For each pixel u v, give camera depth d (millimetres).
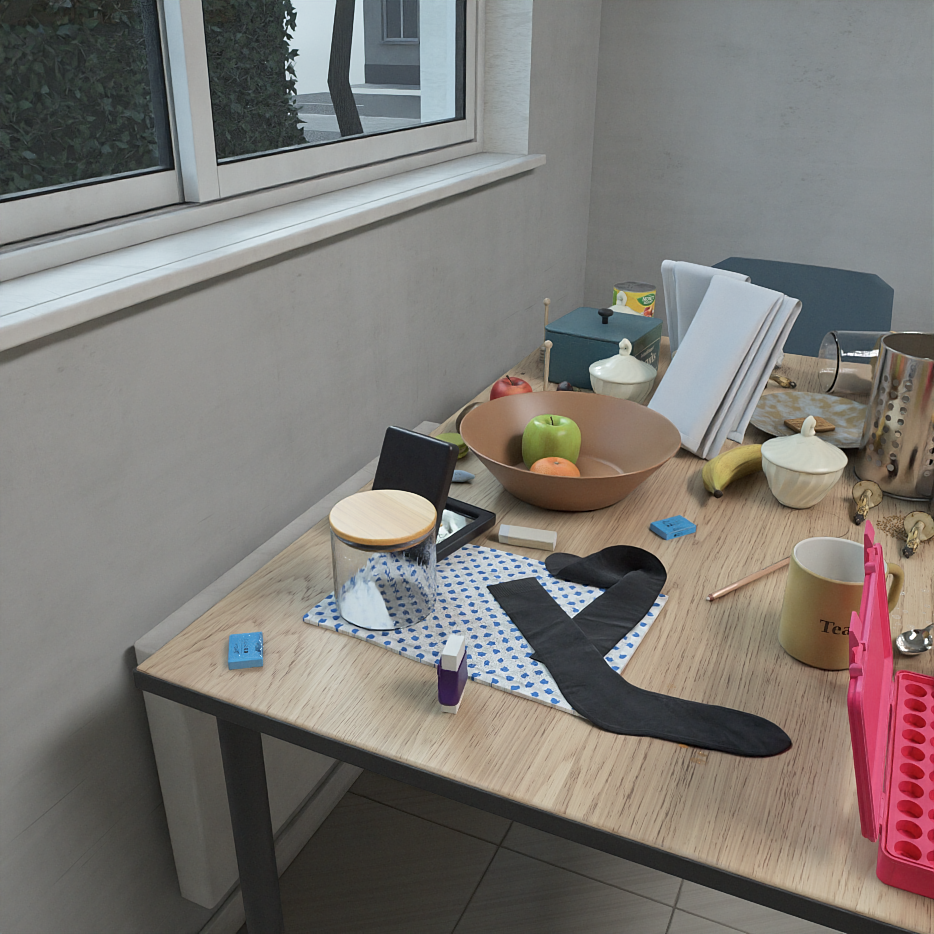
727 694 807
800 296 1978
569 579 959
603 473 1193
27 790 984
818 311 1968
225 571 1244
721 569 995
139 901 1201
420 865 1547
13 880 988
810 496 1097
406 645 862
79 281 958
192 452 1134
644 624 895
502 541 1039
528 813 695
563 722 774
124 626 1080
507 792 702
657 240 2360
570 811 685
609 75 2250
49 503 941
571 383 1490
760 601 939
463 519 1059
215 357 1140
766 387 1502
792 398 1412
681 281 1331
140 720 1137
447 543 998
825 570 880
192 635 879
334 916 1455
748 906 1476
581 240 2391
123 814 1140
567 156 2174
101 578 1030
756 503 1134
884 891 620
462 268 1755
